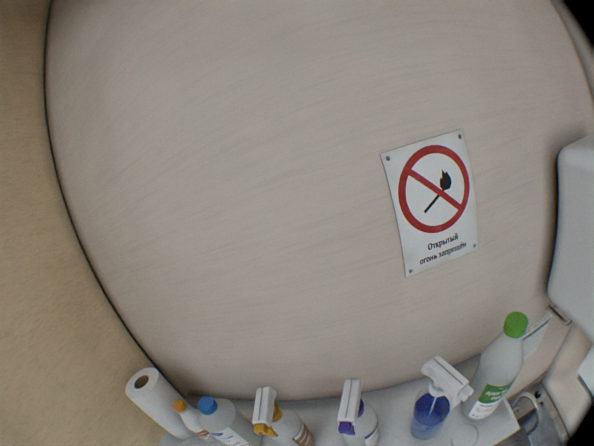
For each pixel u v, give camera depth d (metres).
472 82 0.175
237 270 0.354
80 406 0.267
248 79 0.261
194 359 0.473
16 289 0.249
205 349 0.446
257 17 0.226
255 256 0.338
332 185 0.280
